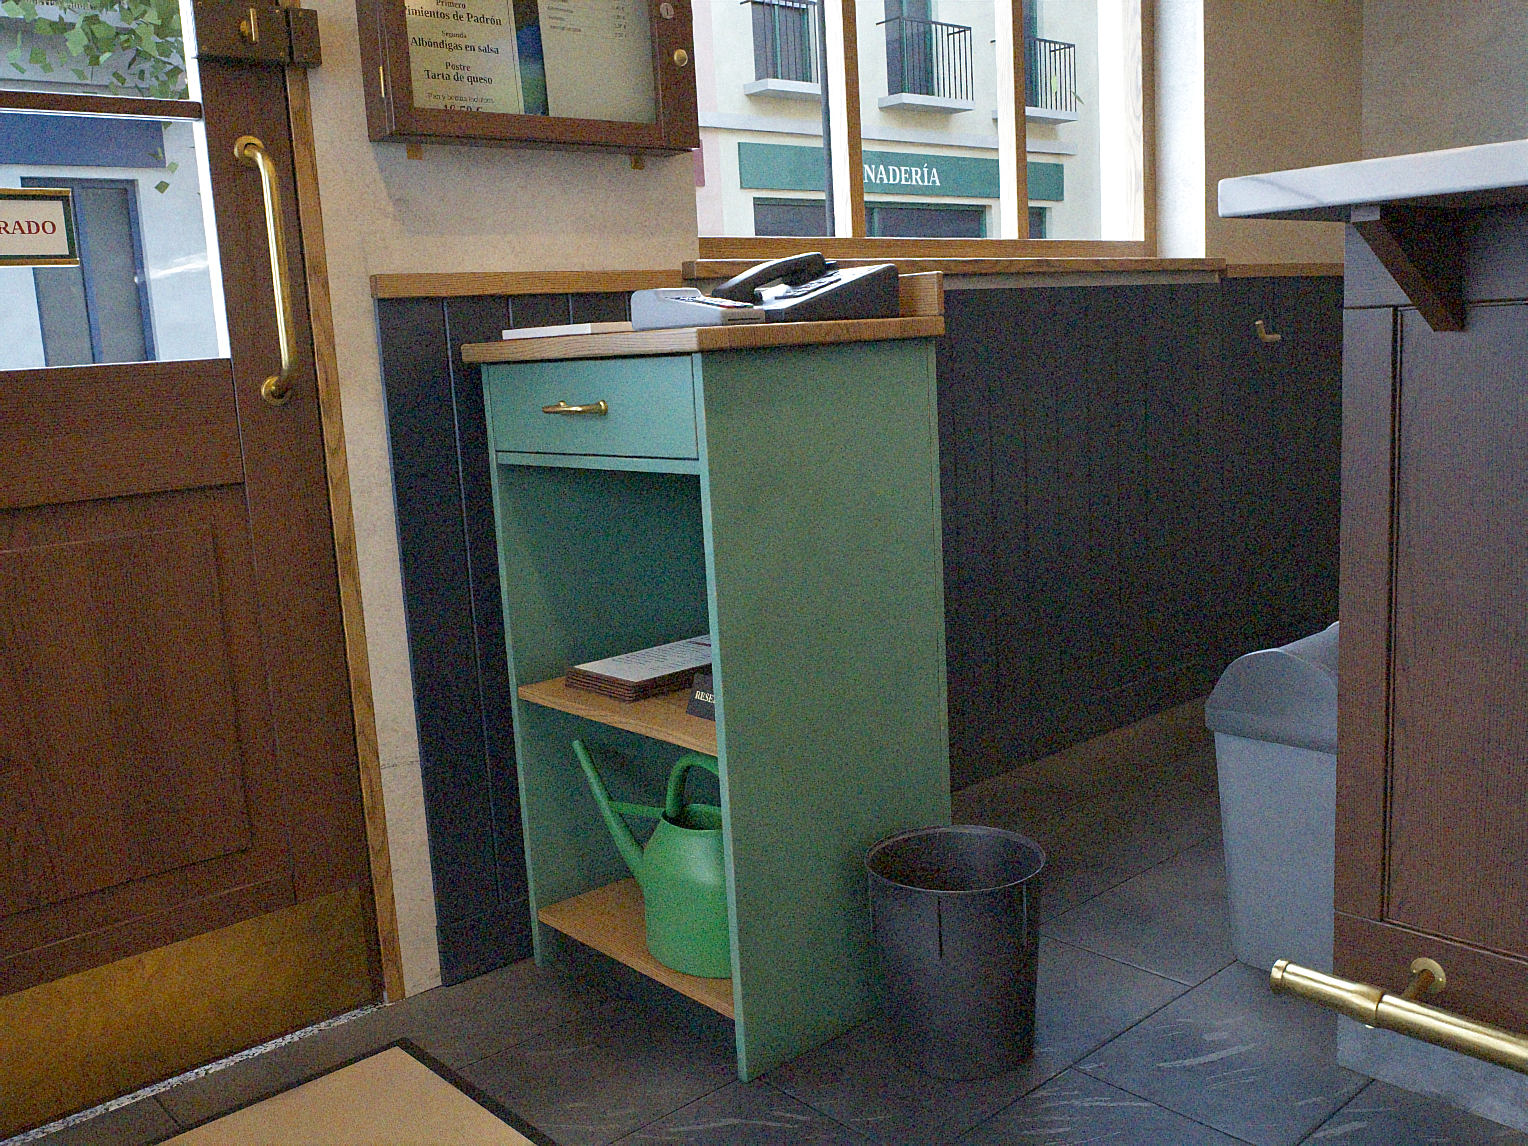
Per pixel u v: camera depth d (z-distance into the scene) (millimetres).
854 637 1860
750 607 1731
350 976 2036
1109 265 3057
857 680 1871
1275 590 3728
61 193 1683
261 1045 1975
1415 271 1409
